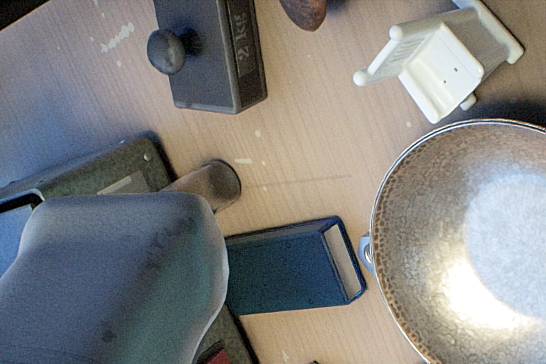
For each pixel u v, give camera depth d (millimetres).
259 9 655
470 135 569
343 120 658
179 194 81
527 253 616
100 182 738
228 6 633
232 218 782
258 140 719
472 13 545
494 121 536
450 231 642
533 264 618
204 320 79
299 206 727
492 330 656
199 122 749
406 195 624
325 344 788
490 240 629
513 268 629
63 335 65
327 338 783
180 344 74
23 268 74
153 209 79
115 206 80
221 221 793
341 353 782
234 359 829
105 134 831
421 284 661
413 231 644
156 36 630
